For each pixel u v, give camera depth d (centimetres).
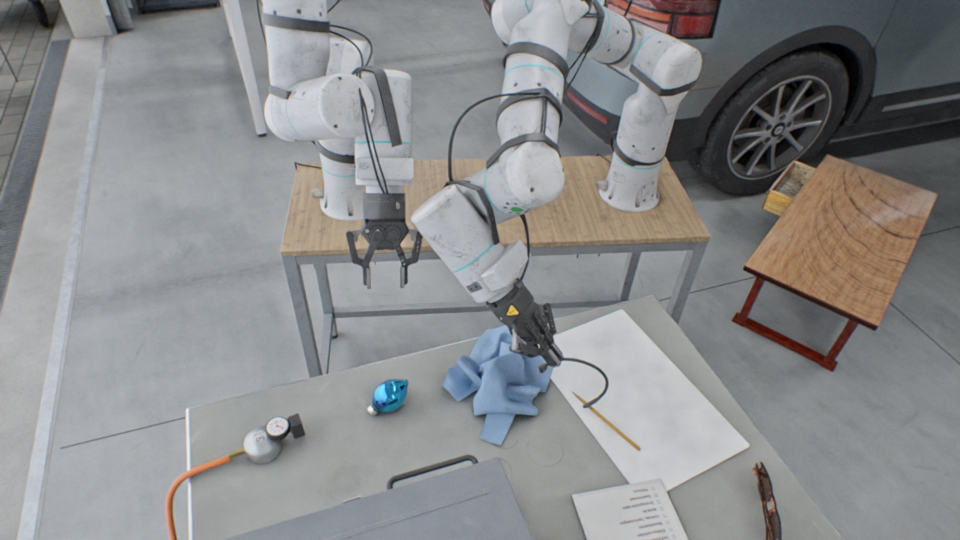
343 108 99.1
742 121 258.8
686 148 261.7
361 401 119.4
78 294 233.6
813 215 233.4
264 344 219.1
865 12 240.8
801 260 214.5
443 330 226.5
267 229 264.4
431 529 91.7
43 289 234.9
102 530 170.2
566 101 278.1
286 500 104.6
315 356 174.9
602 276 250.0
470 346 130.2
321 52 106.5
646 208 164.3
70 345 216.0
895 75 271.1
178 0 436.4
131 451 187.6
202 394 203.1
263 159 302.4
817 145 283.4
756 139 270.8
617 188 163.4
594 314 138.0
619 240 155.9
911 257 264.8
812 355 220.7
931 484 188.2
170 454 187.3
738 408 121.0
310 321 167.6
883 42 254.2
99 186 282.4
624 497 106.2
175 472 183.1
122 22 399.8
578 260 256.6
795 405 207.6
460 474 98.3
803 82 258.9
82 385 204.2
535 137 100.0
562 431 116.0
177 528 171.2
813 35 238.7
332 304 212.1
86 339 218.1
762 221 279.6
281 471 108.4
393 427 115.5
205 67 370.4
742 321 231.5
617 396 121.9
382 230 111.2
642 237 156.6
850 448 196.4
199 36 401.4
